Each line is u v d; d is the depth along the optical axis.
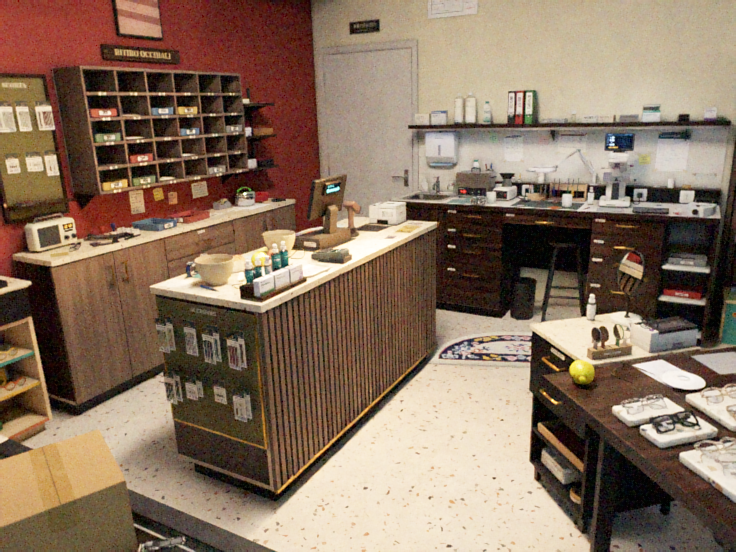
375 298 2.989
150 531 1.095
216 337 2.291
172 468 2.744
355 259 2.784
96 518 0.961
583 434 2.098
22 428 2.970
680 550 2.151
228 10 4.298
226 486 2.600
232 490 2.571
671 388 1.804
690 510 1.318
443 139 4.771
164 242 3.584
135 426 3.124
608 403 1.727
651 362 1.985
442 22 4.646
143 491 2.584
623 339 2.075
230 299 2.250
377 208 3.579
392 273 3.133
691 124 3.814
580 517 2.208
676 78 3.974
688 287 3.956
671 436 1.508
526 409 3.171
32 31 3.074
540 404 2.491
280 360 2.320
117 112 3.319
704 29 3.827
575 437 2.412
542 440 2.546
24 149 3.083
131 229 3.594
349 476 2.643
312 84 5.319
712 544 2.175
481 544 2.211
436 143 4.809
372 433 2.985
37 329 3.171
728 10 3.739
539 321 4.435
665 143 4.097
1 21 2.935
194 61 4.067
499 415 3.119
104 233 3.587
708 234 4.115
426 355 3.827
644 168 4.204
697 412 1.662
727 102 3.869
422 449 2.833
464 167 4.860
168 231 3.586
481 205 4.264
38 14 3.092
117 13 3.476
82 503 0.942
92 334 3.208
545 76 4.377
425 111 4.910
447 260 4.532
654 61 4.011
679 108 4.011
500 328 4.321
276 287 2.287
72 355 3.115
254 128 4.691
